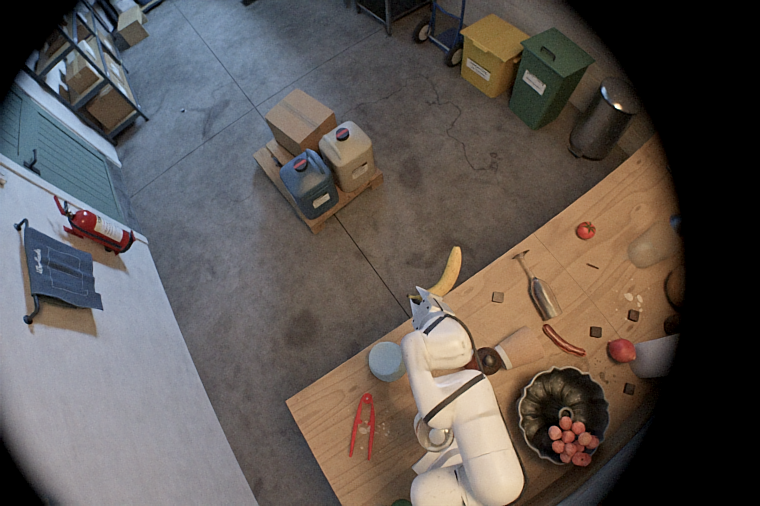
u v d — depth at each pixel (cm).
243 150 253.0
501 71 192.5
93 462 103.2
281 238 221.6
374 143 227.1
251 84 274.6
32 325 112.9
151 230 251.1
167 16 353.0
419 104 228.6
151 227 252.0
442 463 81.2
